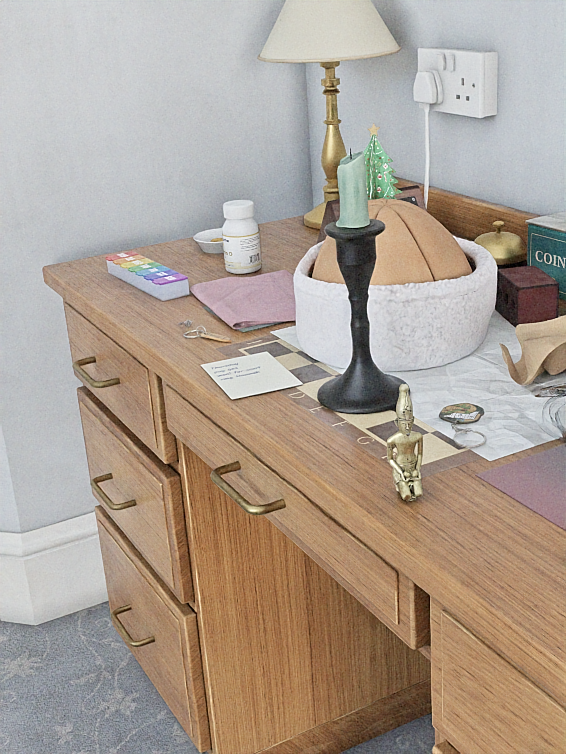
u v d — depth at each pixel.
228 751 1.544
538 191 1.475
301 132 1.997
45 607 2.027
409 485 0.877
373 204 1.168
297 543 1.044
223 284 1.447
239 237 1.492
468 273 1.172
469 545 0.813
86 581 2.052
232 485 1.166
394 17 1.677
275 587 1.490
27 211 1.797
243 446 1.109
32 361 1.884
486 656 0.777
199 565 1.416
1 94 1.718
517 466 0.924
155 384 1.325
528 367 1.062
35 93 1.743
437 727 0.876
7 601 2.026
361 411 1.045
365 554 0.912
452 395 1.074
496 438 0.977
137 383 1.380
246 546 1.444
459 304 1.119
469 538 0.822
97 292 1.482
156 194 1.898
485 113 1.504
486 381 1.101
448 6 1.553
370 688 1.643
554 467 0.918
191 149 1.903
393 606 0.889
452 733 0.851
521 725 0.757
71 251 1.855
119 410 1.485
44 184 1.796
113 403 1.504
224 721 1.522
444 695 0.847
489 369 1.130
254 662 1.515
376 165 1.341
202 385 1.143
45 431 1.938
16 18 1.692
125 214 1.882
